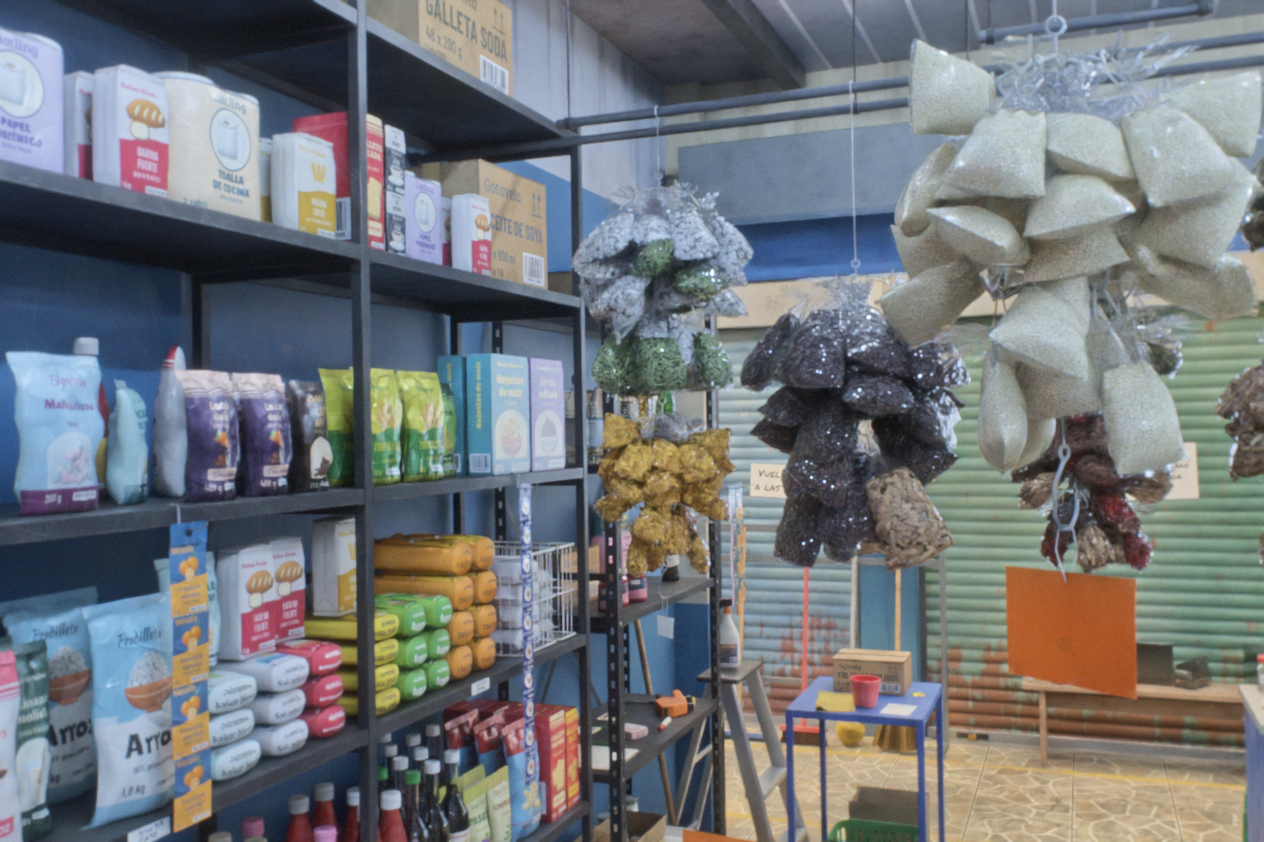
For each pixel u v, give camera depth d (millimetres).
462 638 2455
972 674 6670
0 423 1862
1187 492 6255
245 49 2195
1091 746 6414
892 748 6413
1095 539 2162
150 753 1624
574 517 3944
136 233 1925
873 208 4439
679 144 4873
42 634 1676
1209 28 4209
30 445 1518
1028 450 1077
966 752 6405
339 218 2159
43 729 1542
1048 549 2315
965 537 6684
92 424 1599
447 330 3180
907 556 2293
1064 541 2248
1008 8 4048
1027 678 6164
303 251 2138
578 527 3010
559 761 2882
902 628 6690
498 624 2770
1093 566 2169
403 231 2285
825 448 2253
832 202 4360
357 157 2100
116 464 1724
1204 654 6224
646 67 4639
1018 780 5891
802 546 2368
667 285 2532
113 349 2082
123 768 1593
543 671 3696
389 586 2499
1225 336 6193
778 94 2492
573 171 3018
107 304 2071
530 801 2739
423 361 3061
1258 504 6132
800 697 4237
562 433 2936
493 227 2723
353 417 2102
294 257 2146
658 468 2486
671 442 2563
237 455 1817
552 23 3860
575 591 3452
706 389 2668
